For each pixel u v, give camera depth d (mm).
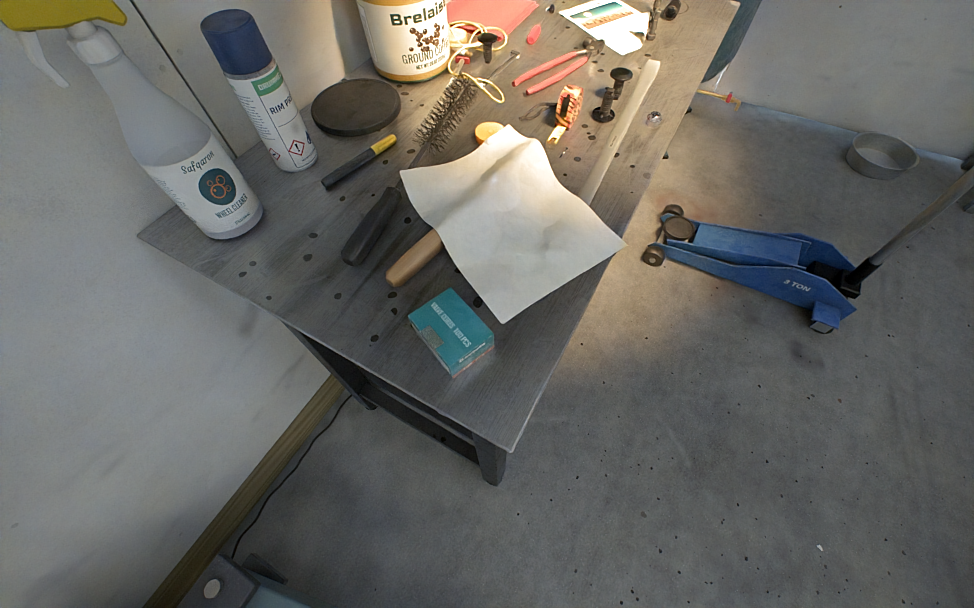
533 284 505
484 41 743
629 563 1071
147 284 641
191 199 493
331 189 610
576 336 1426
